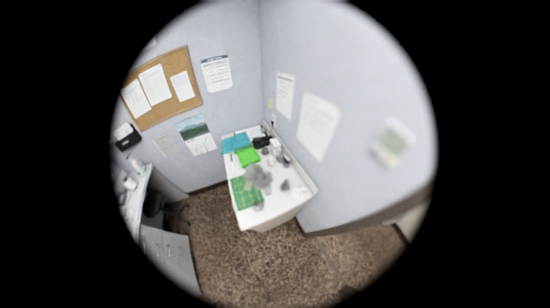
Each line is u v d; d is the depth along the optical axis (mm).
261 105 1035
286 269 819
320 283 650
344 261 789
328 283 631
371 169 263
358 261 738
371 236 922
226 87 771
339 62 241
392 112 164
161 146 766
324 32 220
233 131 1093
